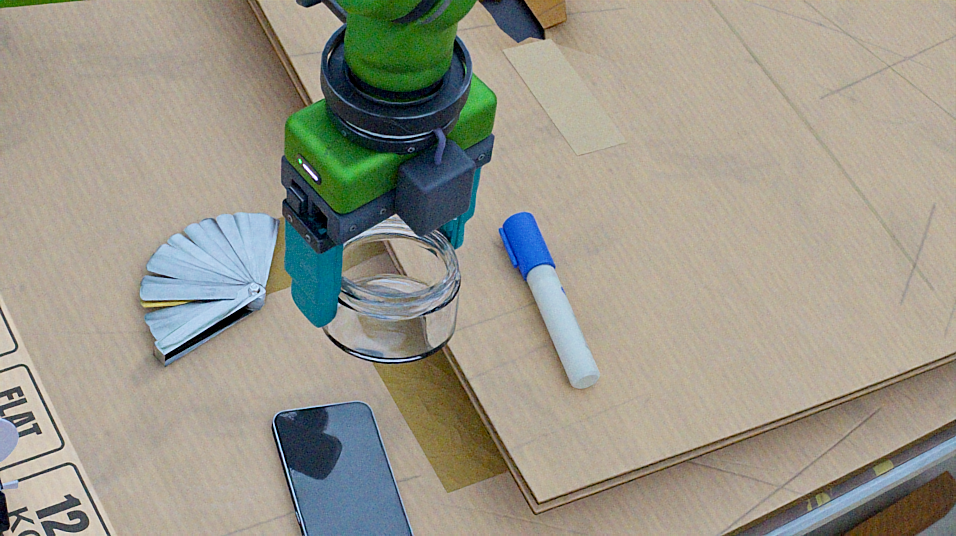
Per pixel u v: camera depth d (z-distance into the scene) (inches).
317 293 32.05
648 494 45.02
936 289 49.67
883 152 53.04
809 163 51.84
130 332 44.45
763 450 46.83
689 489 45.41
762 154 51.57
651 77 52.60
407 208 30.35
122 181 47.65
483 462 44.47
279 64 52.06
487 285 45.68
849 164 52.27
